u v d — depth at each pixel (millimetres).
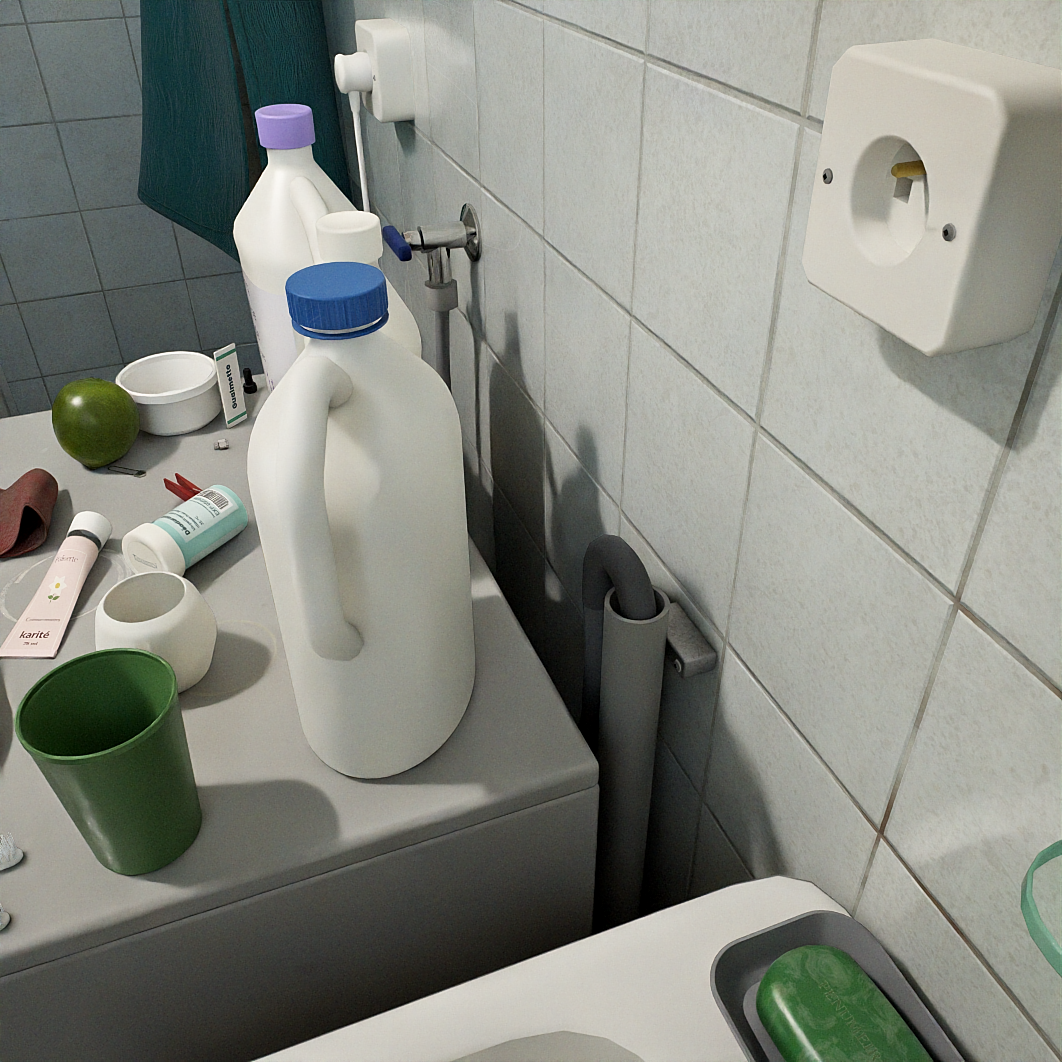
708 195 495
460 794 561
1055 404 321
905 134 309
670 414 591
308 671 525
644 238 572
